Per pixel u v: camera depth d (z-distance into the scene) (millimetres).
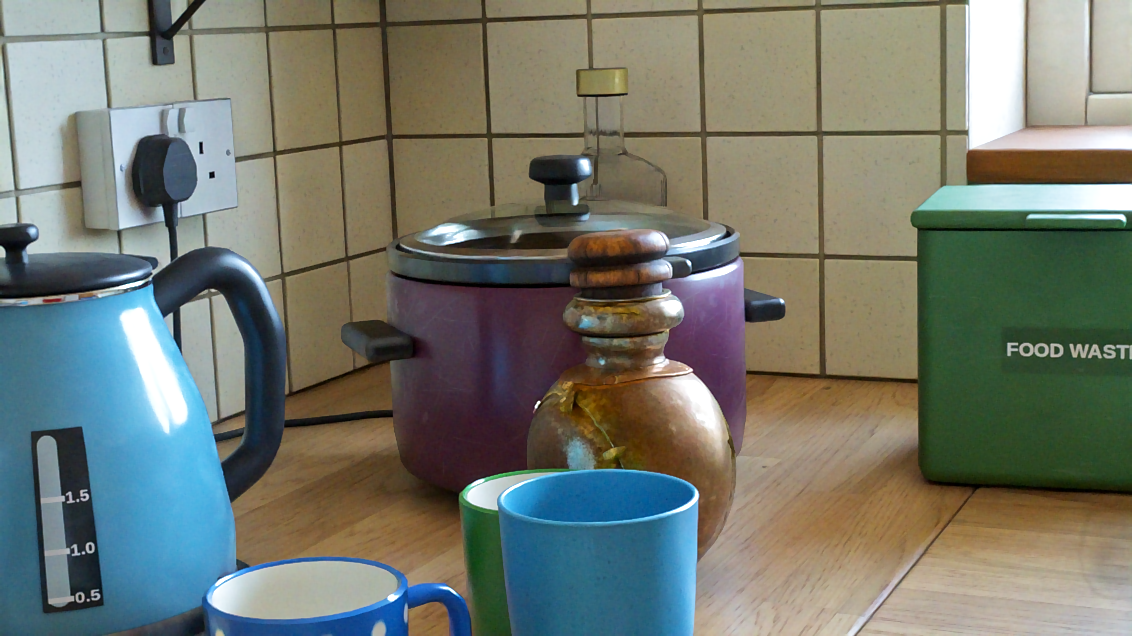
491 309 1089
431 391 1127
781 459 1241
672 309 948
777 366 1521
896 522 1079
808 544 1042
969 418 1138
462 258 1106
